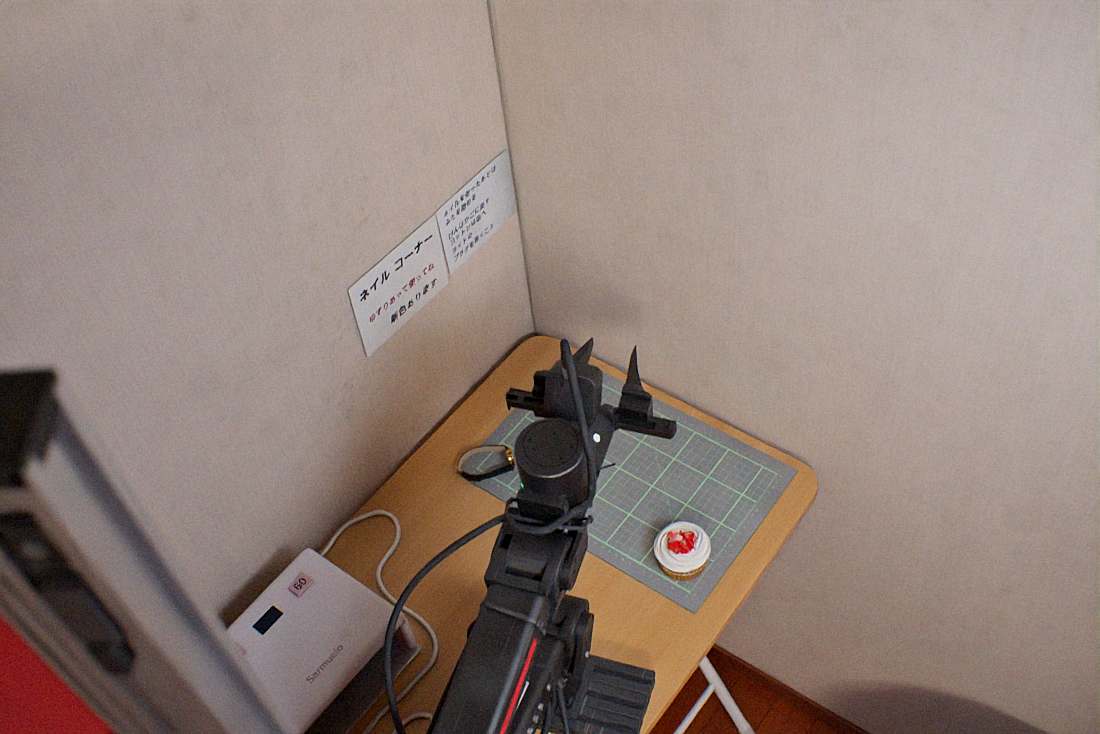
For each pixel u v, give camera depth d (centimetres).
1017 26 80.9
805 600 161.0
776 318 123.8
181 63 90.0
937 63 88.2
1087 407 101.5
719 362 136.3
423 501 138.7
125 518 34.3
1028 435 109.3
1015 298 99.1
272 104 100.6
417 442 146.9
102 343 96.1
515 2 116.4
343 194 114.1
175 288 100.6
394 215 122.5
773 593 165.8
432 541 134.6
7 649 36.4
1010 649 135.4
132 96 87.4
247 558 127.1
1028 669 135.6
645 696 115.0
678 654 121.0
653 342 142.6
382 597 130.1
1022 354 102.9
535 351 153.1
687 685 191.3
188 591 38.1
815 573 154.3
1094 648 124.0
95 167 87.5
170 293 100.3
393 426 140.6
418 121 118.8
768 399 134.8
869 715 172.1
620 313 143.1
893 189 100.5
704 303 130.5
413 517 137.2
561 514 96.6
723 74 104.7
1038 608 126.3
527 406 109.1
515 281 149.7
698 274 127.7
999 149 89.7
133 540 35.2
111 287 94.3
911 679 156.3
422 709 120.1
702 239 123.1
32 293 87.5
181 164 94.9
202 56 91.5
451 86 120.7
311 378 122.9
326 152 109.3
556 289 148.9
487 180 133.6
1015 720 145.4
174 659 36.3
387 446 141.4
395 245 125.0
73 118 83.6
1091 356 97.2
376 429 137.7
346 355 126.4
